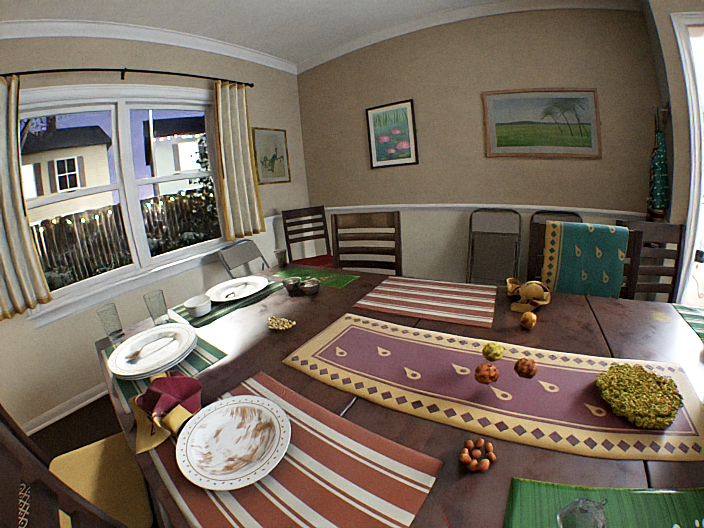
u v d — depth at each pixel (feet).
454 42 5.655
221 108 6.230
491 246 6.689
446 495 0.821
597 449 0.782
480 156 6.458
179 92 5.260
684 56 1.706
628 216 4.624
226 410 1.323
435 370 1.635
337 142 8.713
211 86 6.030
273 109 8.099
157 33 4.128
